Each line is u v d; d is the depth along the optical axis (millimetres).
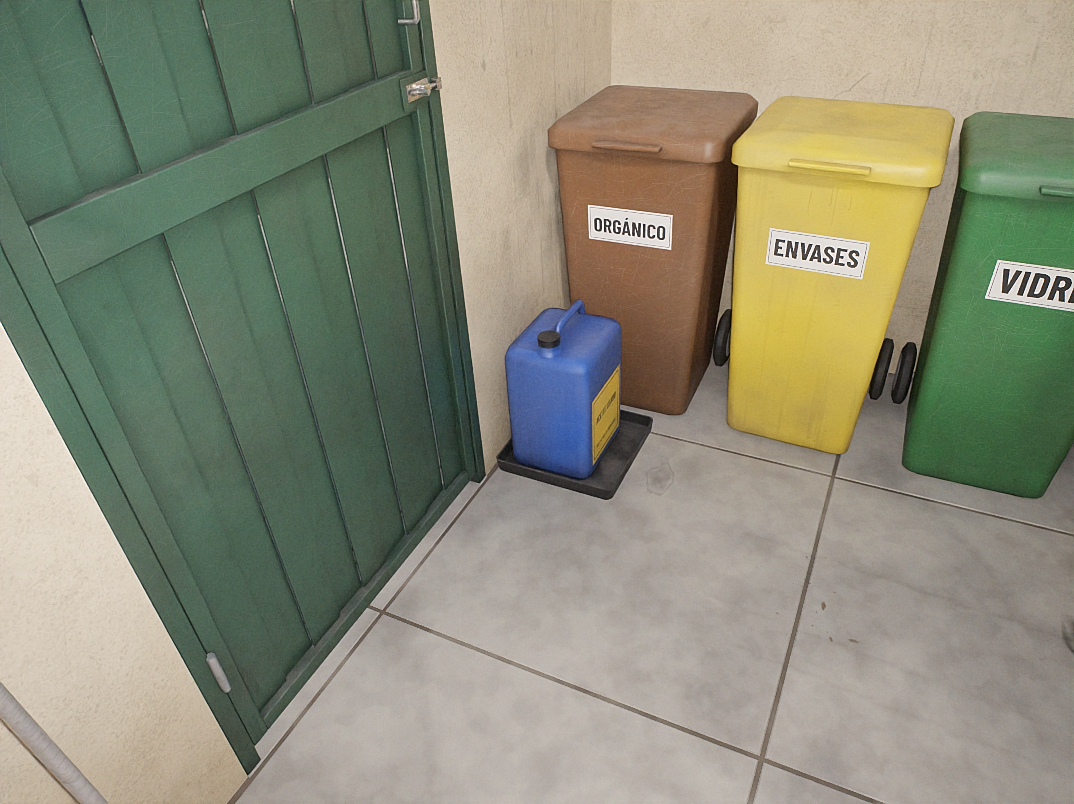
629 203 2003
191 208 1092
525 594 1848
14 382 909
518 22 1805
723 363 2582
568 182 2042
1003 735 1491
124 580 1124
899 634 1699
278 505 1441
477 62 1683
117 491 1077
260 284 1283
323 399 1494
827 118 1862
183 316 1153
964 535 1932
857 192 1729
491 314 2020
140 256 1062
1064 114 1933
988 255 1684
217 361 1225
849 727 1524
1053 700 1545
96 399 1021
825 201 1775
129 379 1082
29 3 853
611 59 2371
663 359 2266
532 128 1994
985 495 2046
